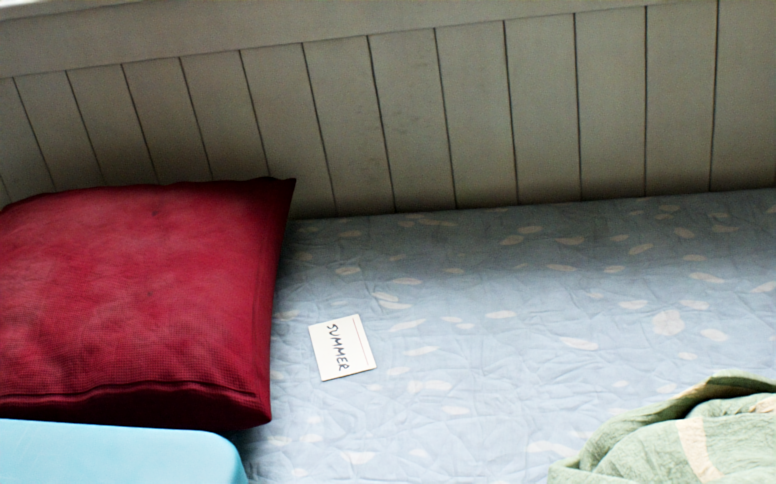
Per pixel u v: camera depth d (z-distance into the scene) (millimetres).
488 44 978
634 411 649
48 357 826
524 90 999
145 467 604
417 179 1088
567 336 840
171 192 1013
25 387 808
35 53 1086
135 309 840
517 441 744
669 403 644
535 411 769
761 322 797
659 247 923
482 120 1029
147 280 868
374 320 920
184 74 1072
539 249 964
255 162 1119
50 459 628
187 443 617
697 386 647
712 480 528
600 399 764
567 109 1001
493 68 992
